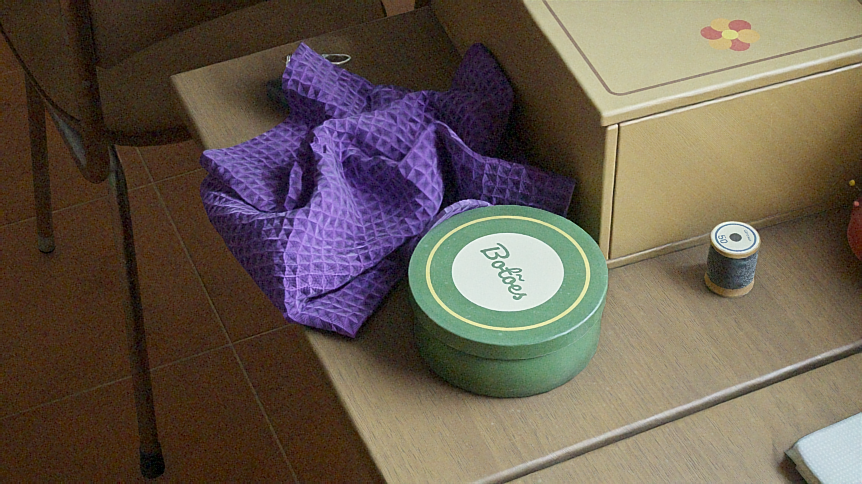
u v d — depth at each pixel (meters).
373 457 0.889
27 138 2.304
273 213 0.985
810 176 0.998
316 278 0.955
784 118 0.956
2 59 2.442
